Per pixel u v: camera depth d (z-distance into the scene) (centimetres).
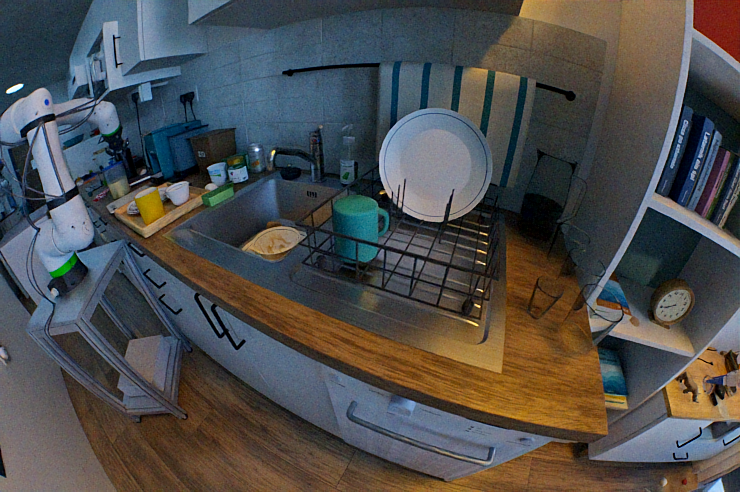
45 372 61.6
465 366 30.9
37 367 55.8
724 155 18.1
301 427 96.1
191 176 94.7
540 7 34.7
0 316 39.2
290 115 81.0
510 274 46.1
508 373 29.5
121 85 62.5
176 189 68.7
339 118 75.1
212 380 108.9
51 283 42.3
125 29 45.4
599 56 34.4
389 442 59.5
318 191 79.9
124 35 47.3
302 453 86.5
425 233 57.9
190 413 92.0
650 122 24.6
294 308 38.6
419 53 54.6
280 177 85.7
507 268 47.6
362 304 40.3
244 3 36.6
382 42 56.1
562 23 34.6
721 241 20.4
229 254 48.9
